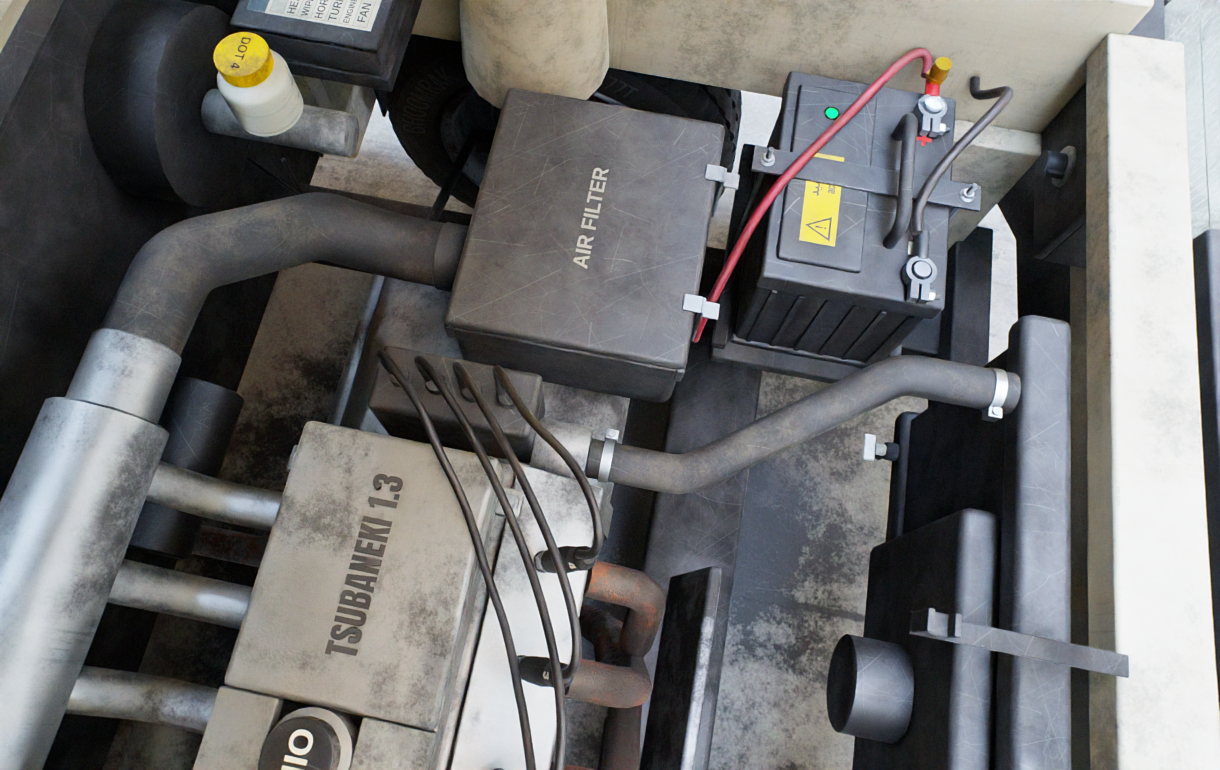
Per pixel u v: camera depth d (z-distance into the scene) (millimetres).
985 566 720
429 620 626
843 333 893
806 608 1355
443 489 659
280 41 863
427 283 872
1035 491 699
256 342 1493
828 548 1388
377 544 644
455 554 643
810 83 877
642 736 1039
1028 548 684
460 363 672
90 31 777
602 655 884
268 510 742
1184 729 600
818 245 807
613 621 996
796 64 930
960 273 1115
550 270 785
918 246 798
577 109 845
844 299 814
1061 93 893
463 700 667
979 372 736
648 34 931
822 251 805
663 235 799
